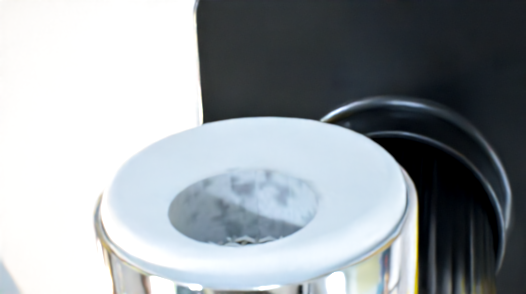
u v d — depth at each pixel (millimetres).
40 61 418
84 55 415
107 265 78
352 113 250
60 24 412
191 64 410
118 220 77
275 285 72
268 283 72
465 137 247
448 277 196
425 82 247
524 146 249
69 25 412
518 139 248
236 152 84
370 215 76
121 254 76
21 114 425
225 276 72
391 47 245
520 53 242
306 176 80
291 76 251
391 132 237
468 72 245
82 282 443
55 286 445
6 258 445
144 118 419
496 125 248
